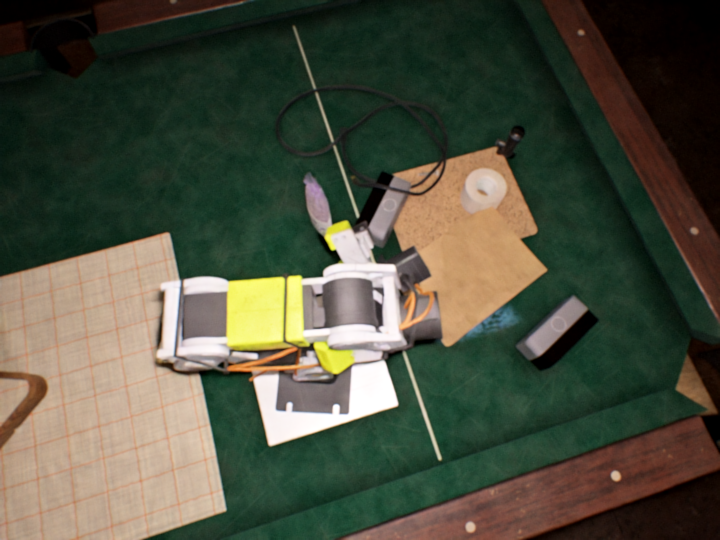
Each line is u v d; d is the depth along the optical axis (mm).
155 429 794
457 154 964
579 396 817
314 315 466
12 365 824
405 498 729
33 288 867
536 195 936
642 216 881
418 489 733
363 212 850
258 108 994
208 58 1033
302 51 1041
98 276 875
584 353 840
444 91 1011
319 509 724
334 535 712
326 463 781
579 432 761
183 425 796
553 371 830
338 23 1066
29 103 994
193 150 962
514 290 873
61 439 788
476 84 1017
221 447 787
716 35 2032
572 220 920
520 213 919
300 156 959
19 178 939
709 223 875
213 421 800
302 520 719
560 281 881
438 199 927
